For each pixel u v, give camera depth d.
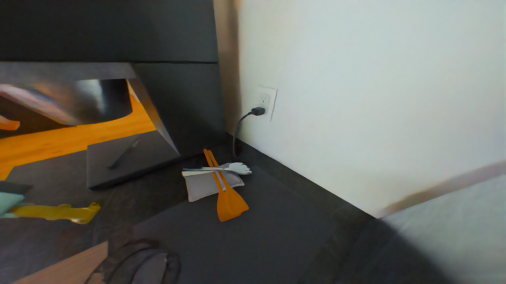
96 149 0.456
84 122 0.295
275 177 0.410
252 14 0.284
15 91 0.215
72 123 0.291
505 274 0.086
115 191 0.351
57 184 0.364
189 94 0.333
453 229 0.134
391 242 0.185
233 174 0.388
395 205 0.271
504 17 0.123
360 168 0.284
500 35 0.128
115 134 2.097
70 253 0.241
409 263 0.141
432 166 0.205
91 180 0.346
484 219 0.120
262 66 0.329
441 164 0.197
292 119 0.344
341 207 0.332
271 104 0.360
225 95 0.505
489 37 0.132
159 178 0.393
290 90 0.308
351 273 0.198
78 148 1.766
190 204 0.324
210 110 0.399
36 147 1.757
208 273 0.222
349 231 0.286
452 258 0.115
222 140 0.515
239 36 0.333
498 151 0.159
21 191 0.217
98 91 0.266
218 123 0.449
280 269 0.229
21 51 0.172
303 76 0.273
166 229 0.276
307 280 0.221
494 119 0.151
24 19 0.161
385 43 0.178
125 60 0.232
